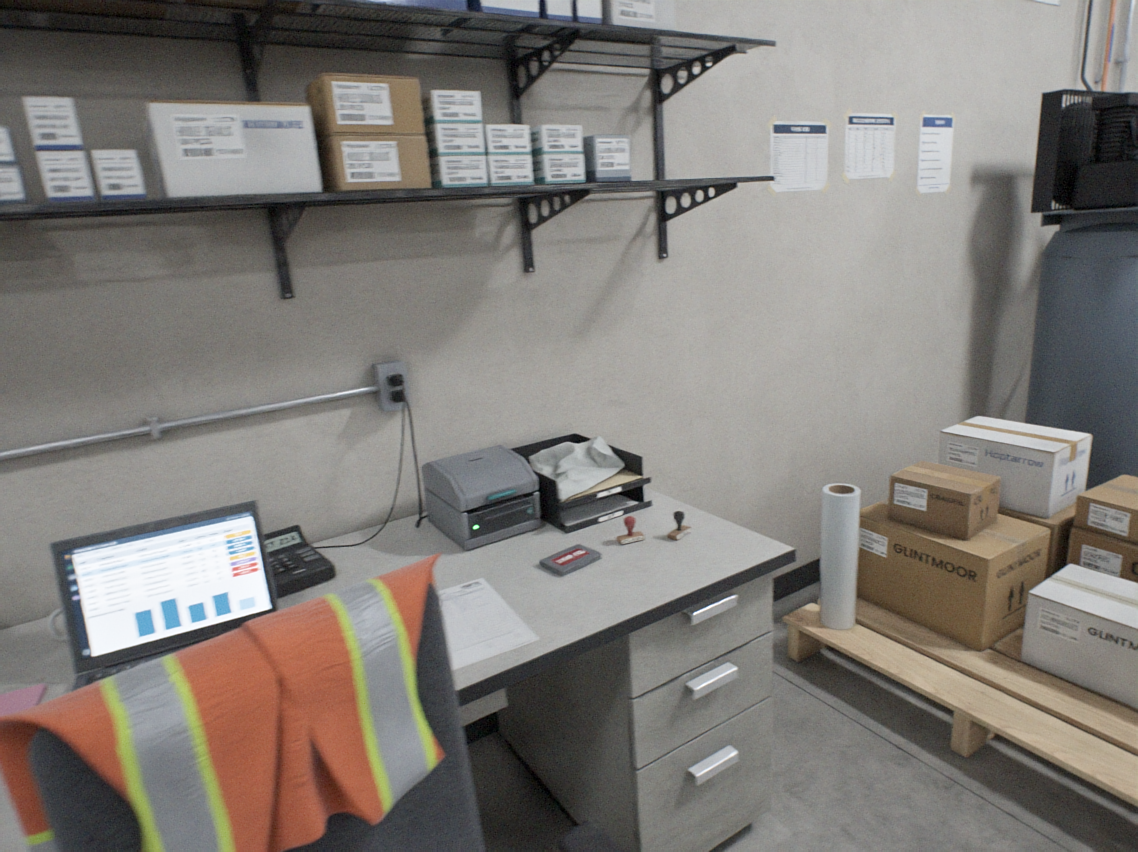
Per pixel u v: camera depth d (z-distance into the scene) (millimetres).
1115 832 1643
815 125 2372
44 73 1300
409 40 1510
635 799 1453
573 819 1764
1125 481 2235
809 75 2316
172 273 1466
